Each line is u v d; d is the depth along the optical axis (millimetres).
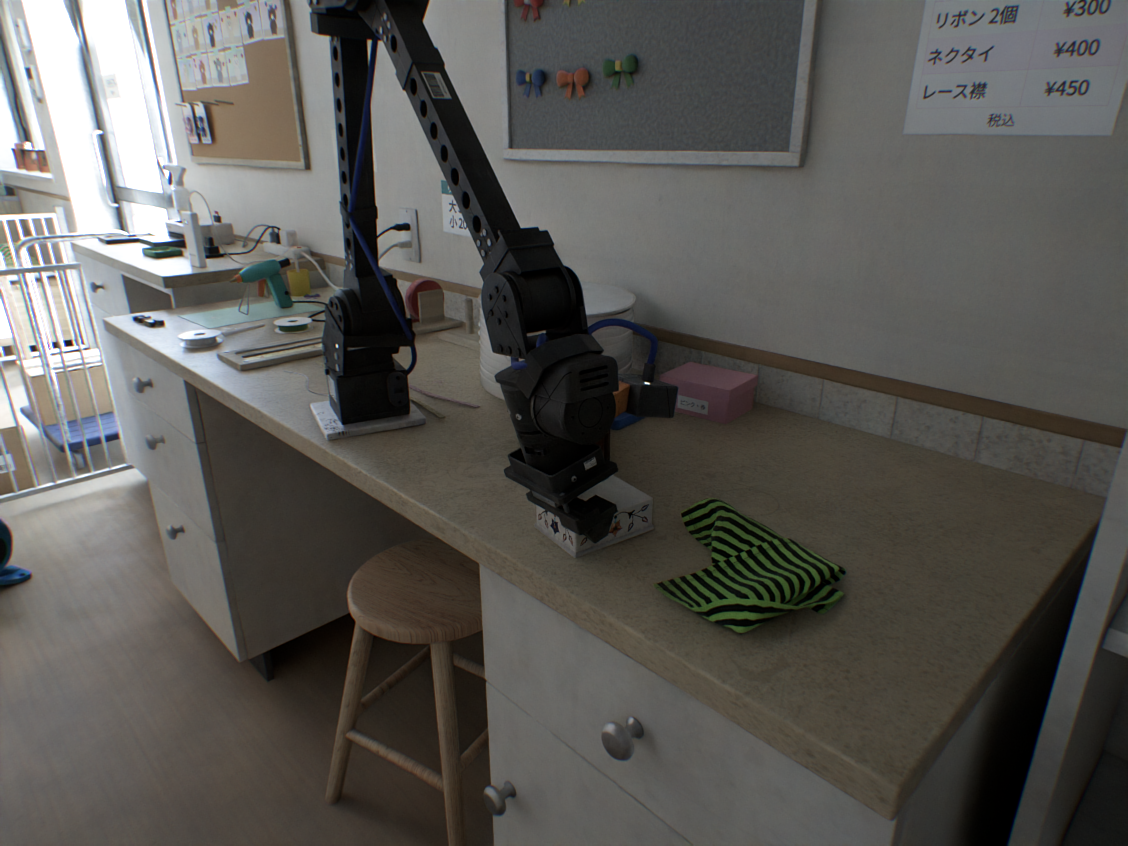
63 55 3696
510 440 988
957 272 884
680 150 1108
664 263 1194
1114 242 770
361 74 851
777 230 1037
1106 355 799
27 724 1567
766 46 973
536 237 659
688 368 1117
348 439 991
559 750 763
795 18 937
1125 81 731
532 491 713
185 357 1363
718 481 869
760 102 998
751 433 1010
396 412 1042
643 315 1255
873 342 979
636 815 694
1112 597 496
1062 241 801
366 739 1306
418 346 1435
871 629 608
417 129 1579
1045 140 790
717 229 1107
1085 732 631
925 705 527
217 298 1859
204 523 1539
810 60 931
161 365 1414
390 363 1027
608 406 635
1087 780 832
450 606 1197
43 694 1650
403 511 846
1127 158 745
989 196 840
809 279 1021
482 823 1335
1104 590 498
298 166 1970
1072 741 563
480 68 1389
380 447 965
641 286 1242
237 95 2137
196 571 1694
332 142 1844
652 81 1113
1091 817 804
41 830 1329
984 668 564
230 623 1593
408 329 968
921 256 908
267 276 1700
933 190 880
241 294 1897
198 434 1432
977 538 746
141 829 1329
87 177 3890
